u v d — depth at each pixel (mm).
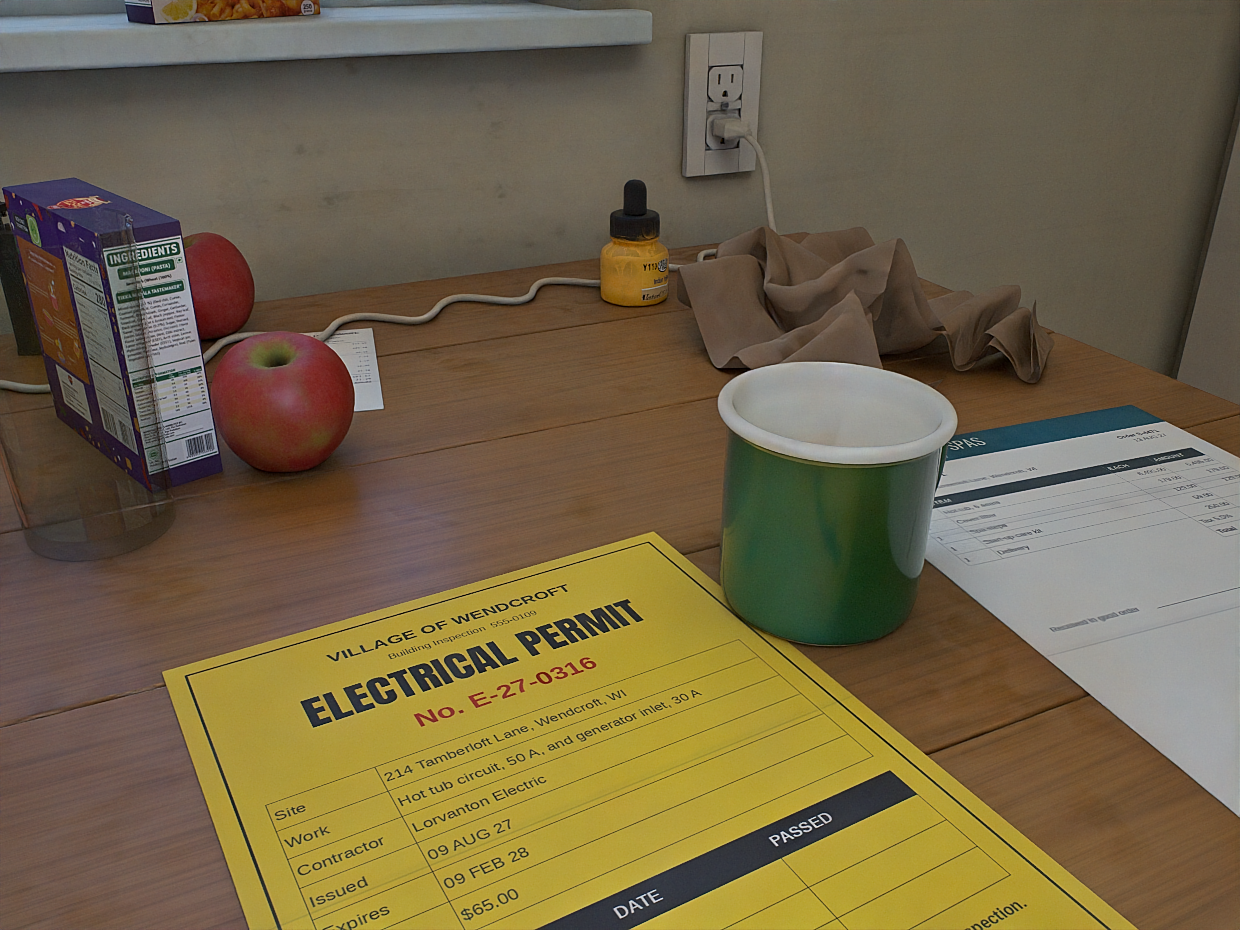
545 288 851
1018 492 549
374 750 377
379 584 472
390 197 863
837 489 398
